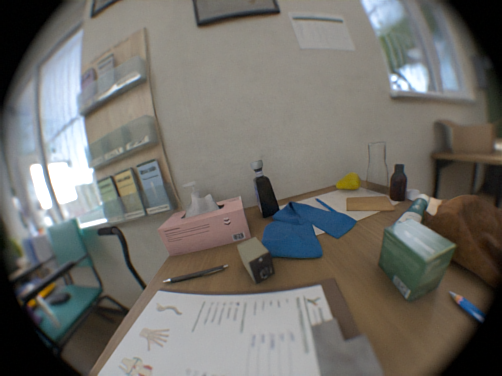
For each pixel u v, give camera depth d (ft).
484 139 0.874
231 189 1.779
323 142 1.730
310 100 1.608
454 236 0.337
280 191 1.827
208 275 0.780
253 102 1.578
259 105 1.589
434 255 0.264
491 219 0.260
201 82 1.480
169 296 0.623
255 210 1.674
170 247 1.029
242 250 0.736
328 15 1.319
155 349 0.333
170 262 0.959
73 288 1.333
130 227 1.799
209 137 1.630
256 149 1.698
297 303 0.493
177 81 1.449
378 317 0.324
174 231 1.010
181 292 0.651
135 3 1.046
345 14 1.314
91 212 1.998
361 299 0.419
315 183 1.837
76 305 1.015
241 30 1.353
